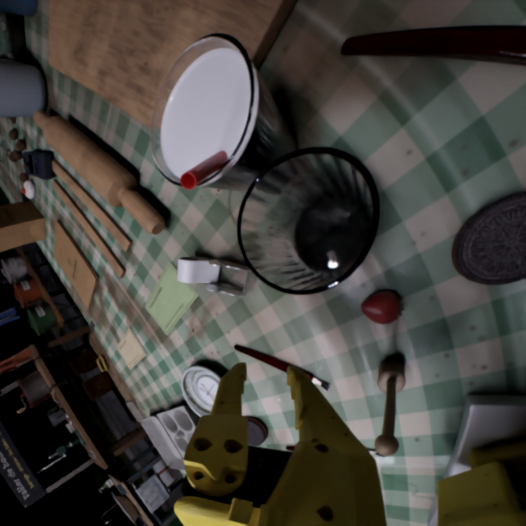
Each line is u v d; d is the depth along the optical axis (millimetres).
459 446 69
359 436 150
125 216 234
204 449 69
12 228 376
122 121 133
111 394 2985
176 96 54
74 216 315
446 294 57
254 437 268
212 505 50
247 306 191
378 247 75
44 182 309
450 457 81
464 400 66
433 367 78
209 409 322
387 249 72
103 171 163
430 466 96
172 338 319
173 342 322
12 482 1657
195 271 184
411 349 87
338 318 124
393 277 77
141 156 154
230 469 57
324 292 123
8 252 3274
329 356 146
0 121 262
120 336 448
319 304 132
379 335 103
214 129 57
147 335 367
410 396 98
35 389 1507
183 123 63
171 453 545
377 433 132
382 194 57
